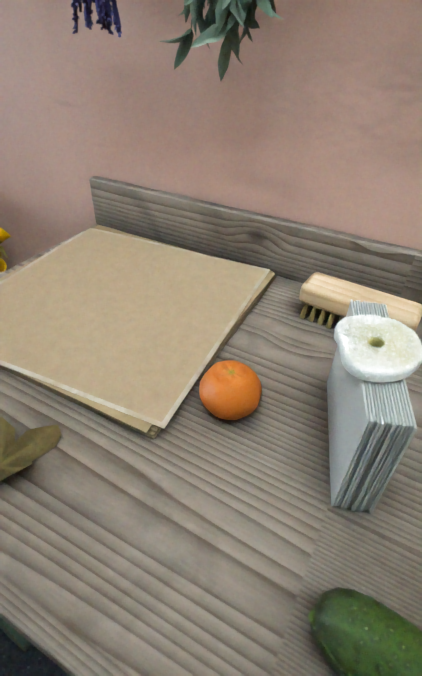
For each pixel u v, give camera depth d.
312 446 0.402
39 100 0.732
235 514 0.345
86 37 0.623
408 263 0.550
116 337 0.507
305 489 0.365
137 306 0.562
